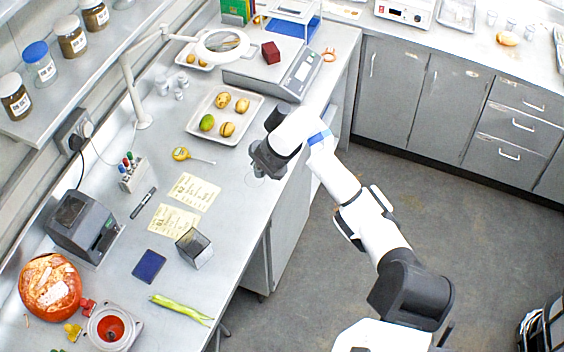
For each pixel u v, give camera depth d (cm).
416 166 272.5
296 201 196.6
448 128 236.0
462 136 235.6
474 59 195.4
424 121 239.9
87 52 121.4
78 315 129.2
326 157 112.1
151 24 169.0
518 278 224.9
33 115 107.5
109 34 125.8
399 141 259.0
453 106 223.7
